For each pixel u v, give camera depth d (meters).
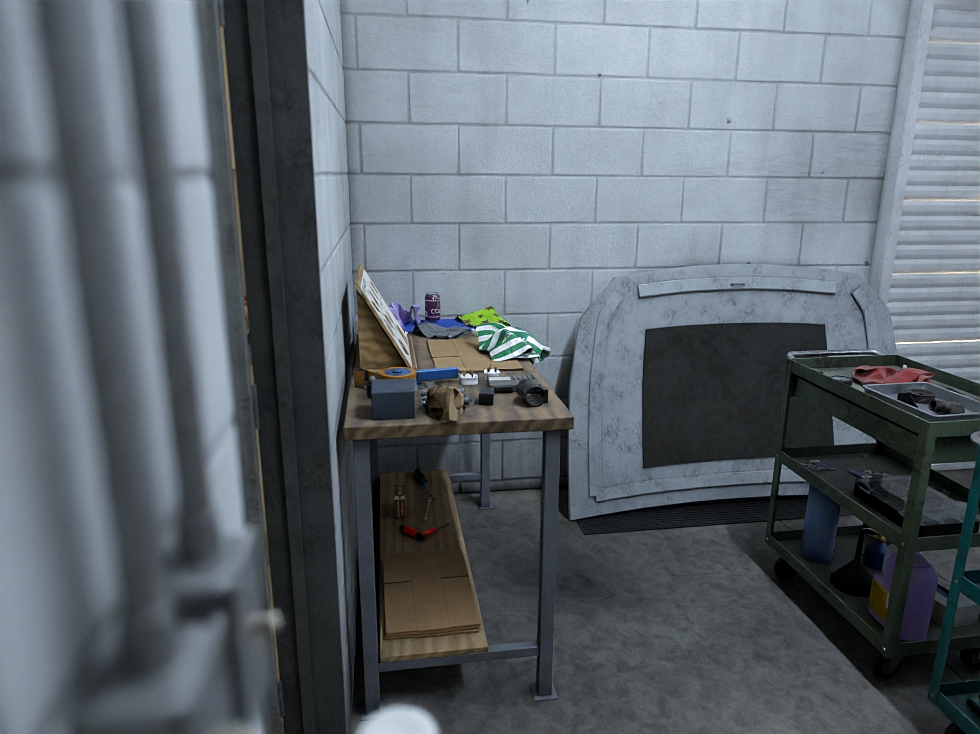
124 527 0.285
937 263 3.386
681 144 3.081
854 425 2.178
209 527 0.385
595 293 3.198
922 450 1.877
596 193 3.080
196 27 0.529
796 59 3.064
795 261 3.315
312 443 1.541
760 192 3.198
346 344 2.342
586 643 2.291
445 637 2.022
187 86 0.493
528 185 3.021
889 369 2.404
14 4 0.260
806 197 3.240
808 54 3.066
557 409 1.867
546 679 2.039
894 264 3.350
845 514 3.172
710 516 3.142
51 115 0.243
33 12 0.236
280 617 1.640
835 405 2.267
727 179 3.157
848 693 2.079
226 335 0.592
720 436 3.240
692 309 3.212
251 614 0.412
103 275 0.260
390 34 2.779
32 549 0.259
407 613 2.096
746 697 2.060
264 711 0.694
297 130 1.370
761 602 2.520
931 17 3.024
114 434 0.274
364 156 2.883
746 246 3.255
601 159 3.042
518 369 2.232
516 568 2.724
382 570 2.360
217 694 0.328
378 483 3.100
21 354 0.256
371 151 2.882
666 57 2.973
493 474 3.354
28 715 0.253
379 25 2.764
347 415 1.807
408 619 2.068
